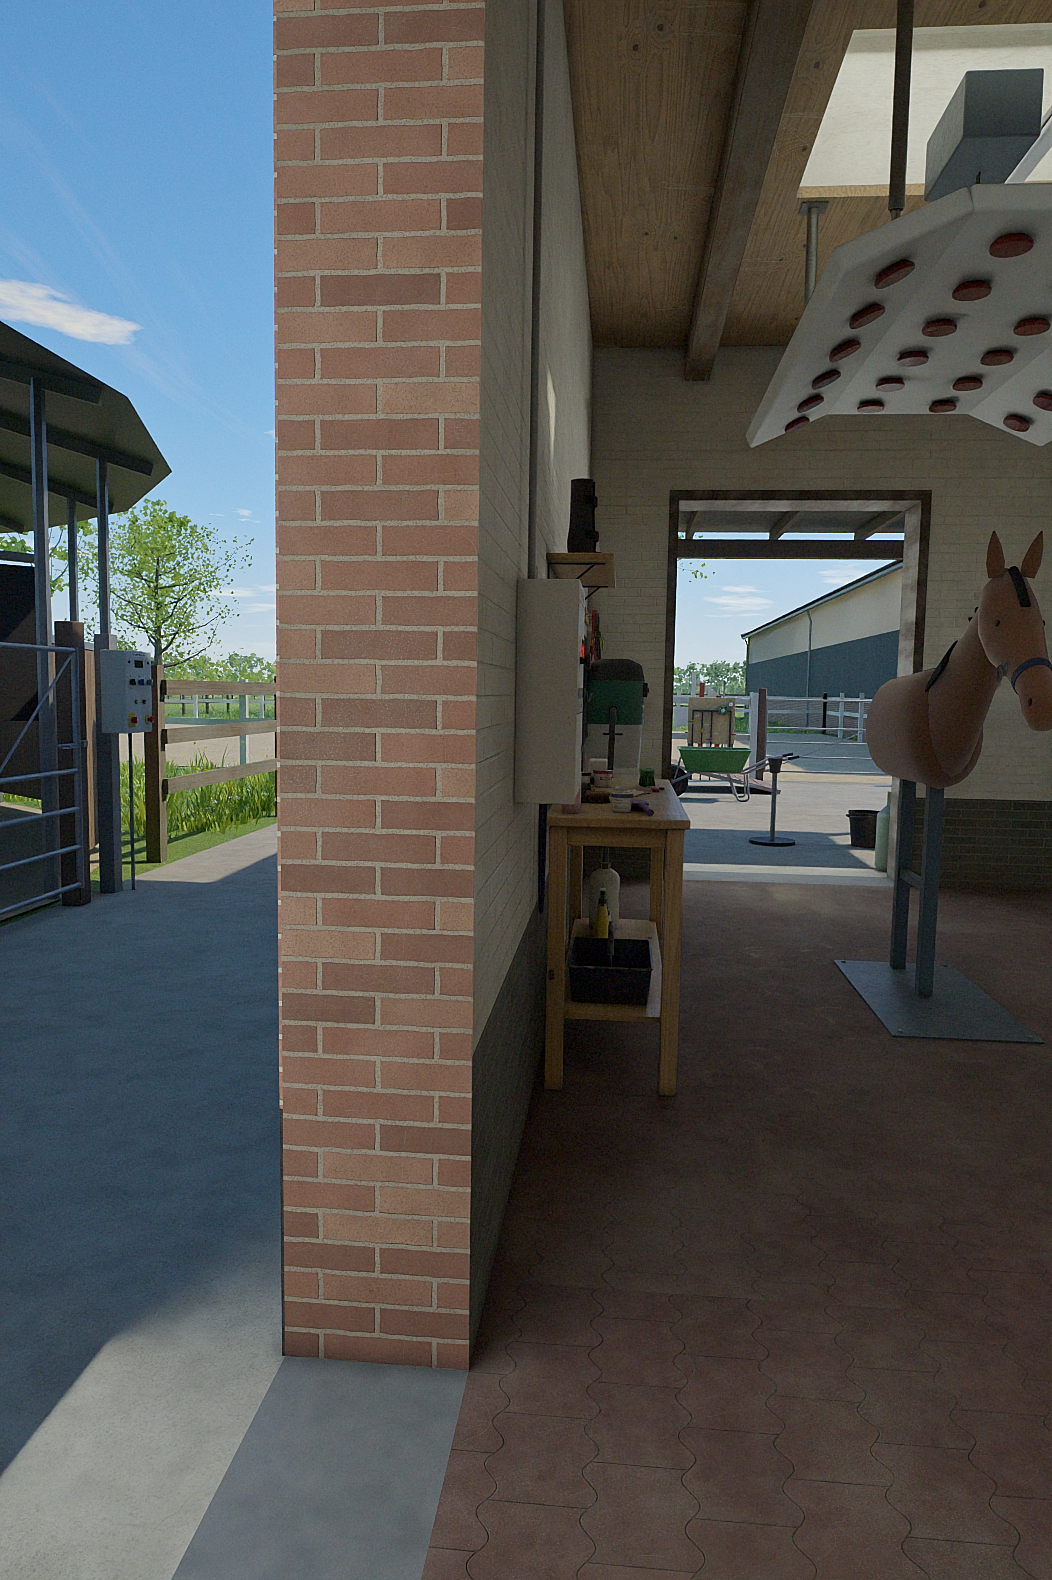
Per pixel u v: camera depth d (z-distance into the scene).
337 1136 1.893
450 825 1.815
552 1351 1.975
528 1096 3.119
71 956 4.784
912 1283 2.223
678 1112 3.118
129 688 6.052
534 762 2.444
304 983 1.870
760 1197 2.597
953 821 6.831
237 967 4.648
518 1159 2.787
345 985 1.863
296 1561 1.486
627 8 3.384
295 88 1.719
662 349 6.721
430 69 1.695
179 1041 3.666
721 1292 2.180
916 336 3.976
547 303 3.062
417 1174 1.885
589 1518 1.574
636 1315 2.094
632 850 7.060
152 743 7.341
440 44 1.689
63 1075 3.327
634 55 3.636
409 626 1.788
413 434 1.756
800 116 4.002
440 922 1.834
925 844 4.316
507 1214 2.492
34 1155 2.757
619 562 6.881
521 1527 1.554
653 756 6.984
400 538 1.775
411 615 1.786
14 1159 2.732
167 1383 1.863
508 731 2.309
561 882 3.213
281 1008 1.879
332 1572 1.468
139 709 6.186
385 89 1.705
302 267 1.747
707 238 4.979
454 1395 1.846
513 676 2.384
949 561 6.674
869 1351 1.989
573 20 3.450
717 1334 2.036
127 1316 2.060
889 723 4.493
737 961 4.900
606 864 4.452
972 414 5.021
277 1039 3.706
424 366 1.743
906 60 3.169
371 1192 1.897
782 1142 2.920
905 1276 2.250
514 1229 2.423
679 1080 3.377
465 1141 1.870
